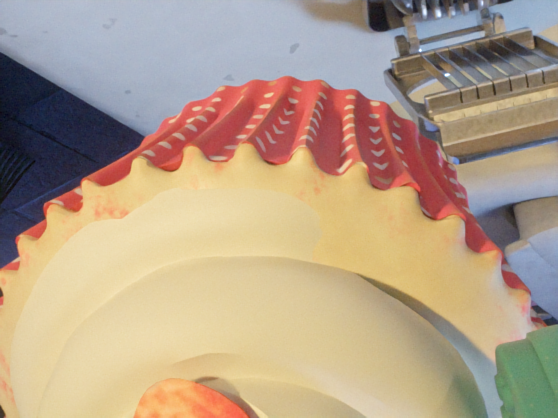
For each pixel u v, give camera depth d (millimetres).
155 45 475
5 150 2144
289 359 91
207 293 93
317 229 98
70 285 103
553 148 630
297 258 99
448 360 97
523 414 85
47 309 104
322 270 96
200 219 98
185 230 98
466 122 380
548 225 661
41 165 2229
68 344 101
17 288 109
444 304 101
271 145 106
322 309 92
